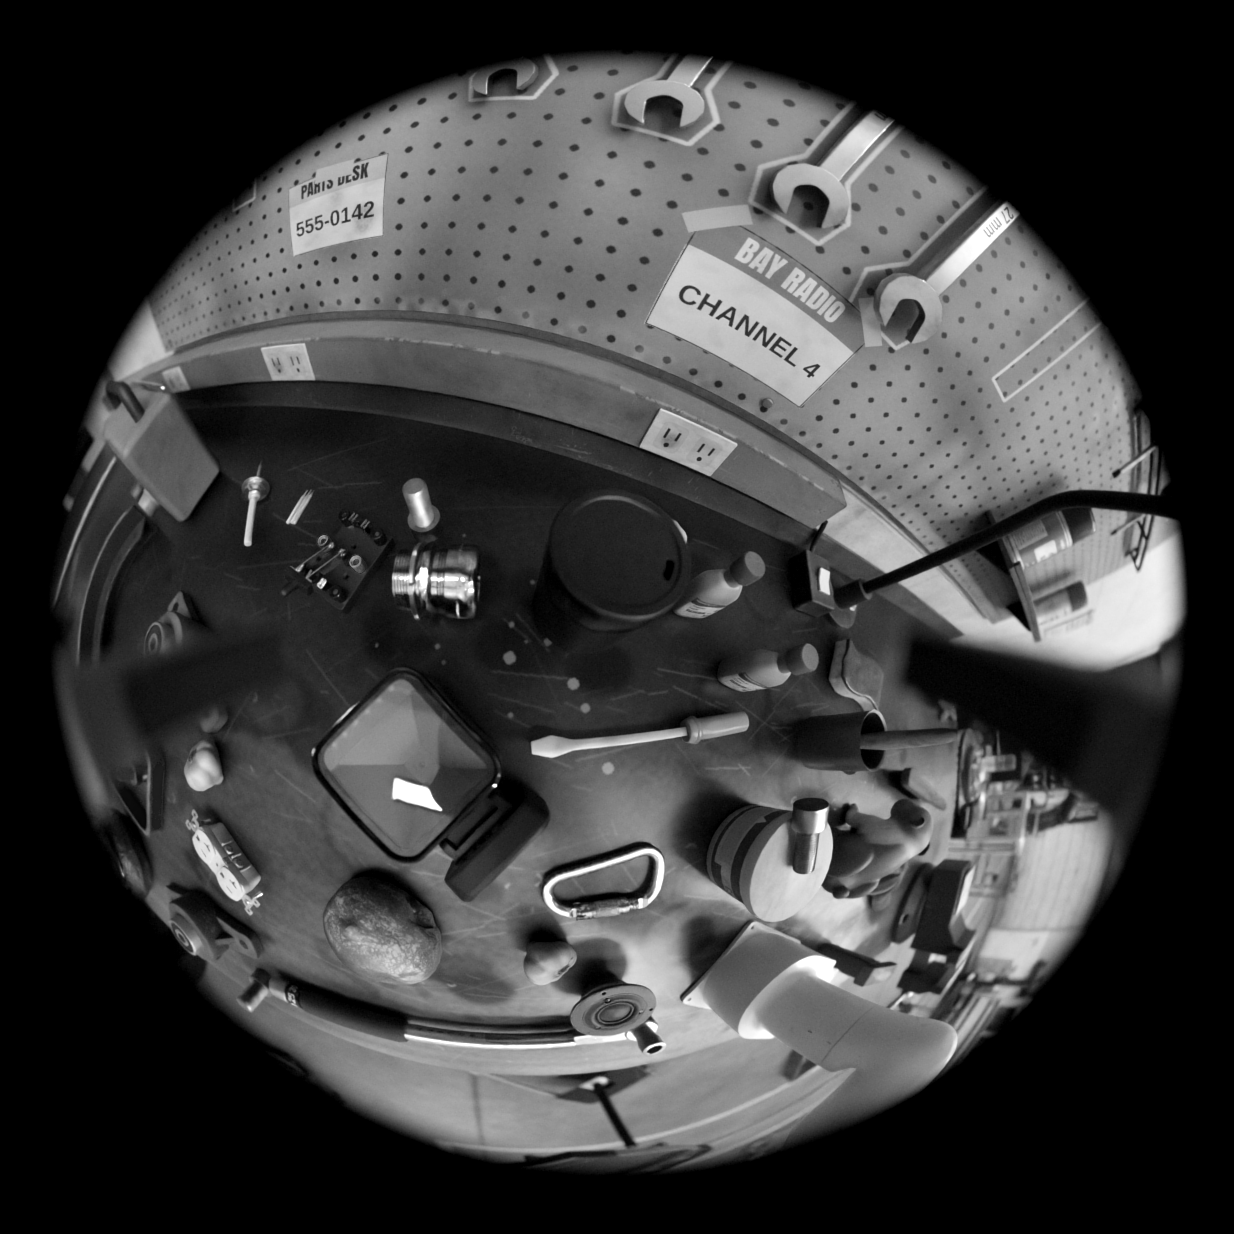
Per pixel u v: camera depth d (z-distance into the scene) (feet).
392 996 0.360
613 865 0.728
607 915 0.650
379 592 0.778
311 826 0.510
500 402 0.831
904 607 1.684
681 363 0.740
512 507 0.996
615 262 0.484
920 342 0.424
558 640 0.815
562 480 1.092
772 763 1.019
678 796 0.880
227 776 0.425
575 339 0.706
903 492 0.929
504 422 0.991
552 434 1.033
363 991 0.325
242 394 0.623
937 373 0.474
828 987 0.418
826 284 0.410
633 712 0.920
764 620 1.199
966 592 1.449
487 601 0.880
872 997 3.083
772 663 0.844
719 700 1.025
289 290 0.333
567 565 0.561
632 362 0.813
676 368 0.758
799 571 1.284
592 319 0.642
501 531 0.958
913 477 0.848
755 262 0.420
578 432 1.015
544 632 0.848
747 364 0.695
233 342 0.361
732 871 0.701
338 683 0.668
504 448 1.058
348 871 0.506
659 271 0.495
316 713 0.619
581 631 0.680
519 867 0.679
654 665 0.988
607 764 0.848
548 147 0.178
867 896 0.969
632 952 0.660
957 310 0.274
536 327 0.669
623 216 0.364
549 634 0.824
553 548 0.562
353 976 0.343
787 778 1.020
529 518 1.003
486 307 0.600
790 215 0.276
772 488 1.010
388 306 0.536
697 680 1.021
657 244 0.427
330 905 0.374
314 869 0.462
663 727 0.935
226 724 0.474
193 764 0.313
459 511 0.931
